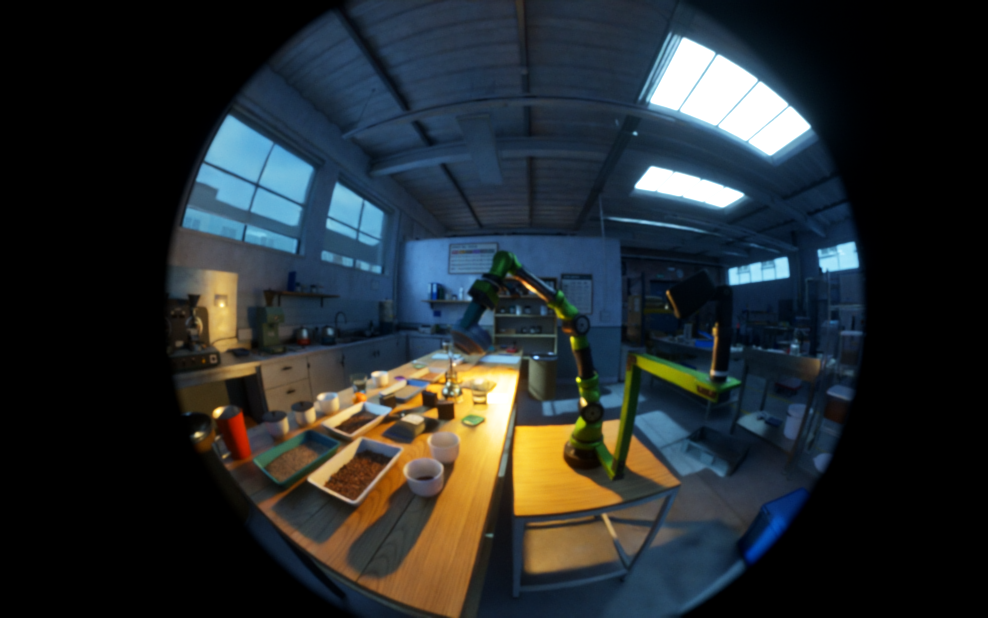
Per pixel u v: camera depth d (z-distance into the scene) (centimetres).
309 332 196.6
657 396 291.4
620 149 219.8
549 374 308.6
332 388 177.8
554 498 52.2
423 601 11.0
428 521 28.3
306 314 196.3
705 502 80.8
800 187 163.2
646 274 791.7
